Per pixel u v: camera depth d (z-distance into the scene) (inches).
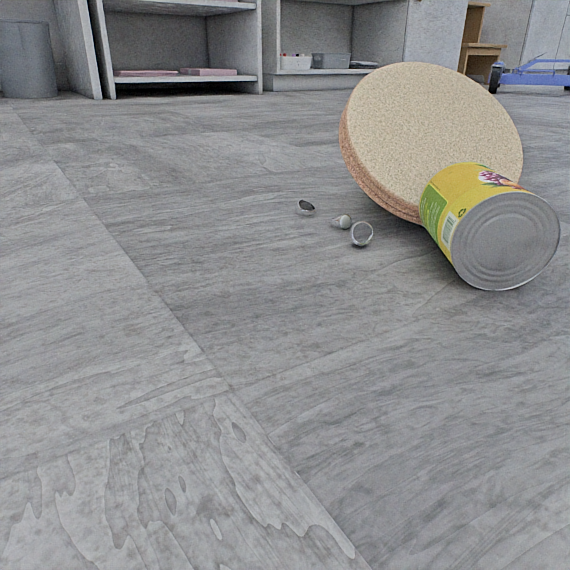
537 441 8.06
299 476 7.32
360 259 15.24
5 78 68.59
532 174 26.92
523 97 83.01
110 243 16.29
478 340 10.93
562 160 30.82
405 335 11.09
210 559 6.10
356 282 13.68
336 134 40.14
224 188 23.26
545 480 7.31
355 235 17.30
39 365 9.86
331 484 7.19
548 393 9.22
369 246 16.31
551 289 13.41
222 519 6.63
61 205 20.34
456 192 13.63
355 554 6.19
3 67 67.75
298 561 6.09
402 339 10.93
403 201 16.38
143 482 7.19
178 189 22.99
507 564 6.09
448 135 17.82
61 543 6.28
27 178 24.70
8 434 8.06
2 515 6.65
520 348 10.65
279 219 18.91
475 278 13.22
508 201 12.18
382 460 7.63
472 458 7.70
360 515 6.71
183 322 11.51
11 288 13.08
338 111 57.49
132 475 7.31
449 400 9.00
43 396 8.97
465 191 13.25
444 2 100.79
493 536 6.44
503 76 92.55
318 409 8.72
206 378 9.52
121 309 12.07
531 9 117.19
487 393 9.20
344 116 17.50
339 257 15.37
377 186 16.56
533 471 7.47
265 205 20.67
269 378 9.55
